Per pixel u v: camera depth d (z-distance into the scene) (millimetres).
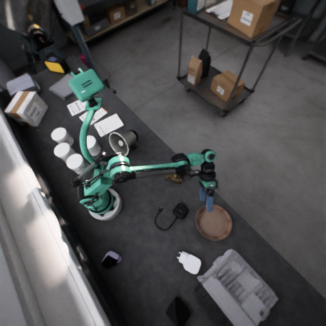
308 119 1973
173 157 563
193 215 753
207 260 675
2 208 669
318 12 2334
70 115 1072
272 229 1513
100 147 941
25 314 487
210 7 1572
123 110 1054
